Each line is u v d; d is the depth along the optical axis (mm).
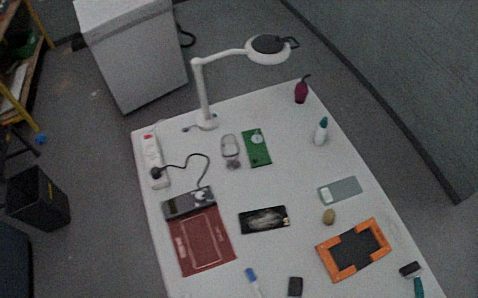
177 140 1001
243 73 2409
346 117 2090
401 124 1977
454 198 1607
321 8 2457
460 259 1401
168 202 831
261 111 1064
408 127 1918
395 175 1784
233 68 2453
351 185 872
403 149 1902
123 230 1636
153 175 844
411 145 1919
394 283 681
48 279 1424
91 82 2469
